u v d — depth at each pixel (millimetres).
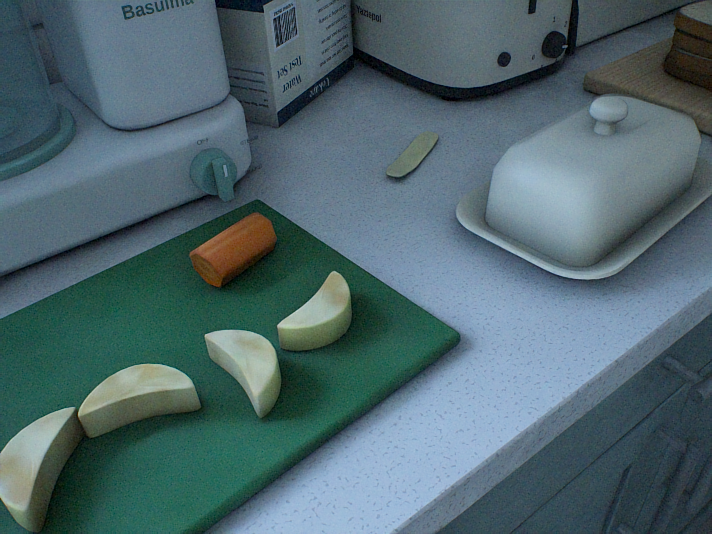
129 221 453
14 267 419
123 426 318
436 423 322
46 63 664
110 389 313
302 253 421
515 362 351
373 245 440
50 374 347
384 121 585
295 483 299
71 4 405
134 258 425
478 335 368
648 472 629
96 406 305
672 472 702
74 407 306
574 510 528
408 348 350
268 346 331
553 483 457
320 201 486
